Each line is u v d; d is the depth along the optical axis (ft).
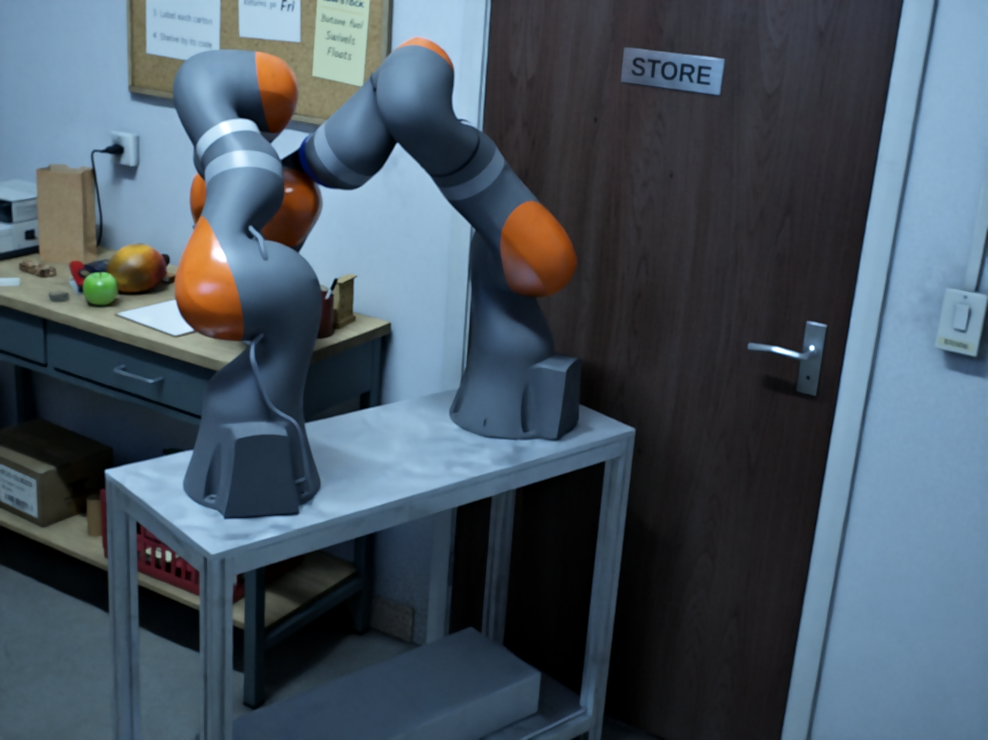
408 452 8.192
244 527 7.072
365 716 8.677
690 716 9.821
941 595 8.537
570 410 8.672
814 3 8.050
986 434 8.127
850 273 8.343
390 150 7.953
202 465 7.308
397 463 8.019
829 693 9.146
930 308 8.121
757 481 9.049
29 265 10.953
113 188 11.726
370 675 9.142
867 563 8.757
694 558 9.467
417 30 9.617
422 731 8.641
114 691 8.098
